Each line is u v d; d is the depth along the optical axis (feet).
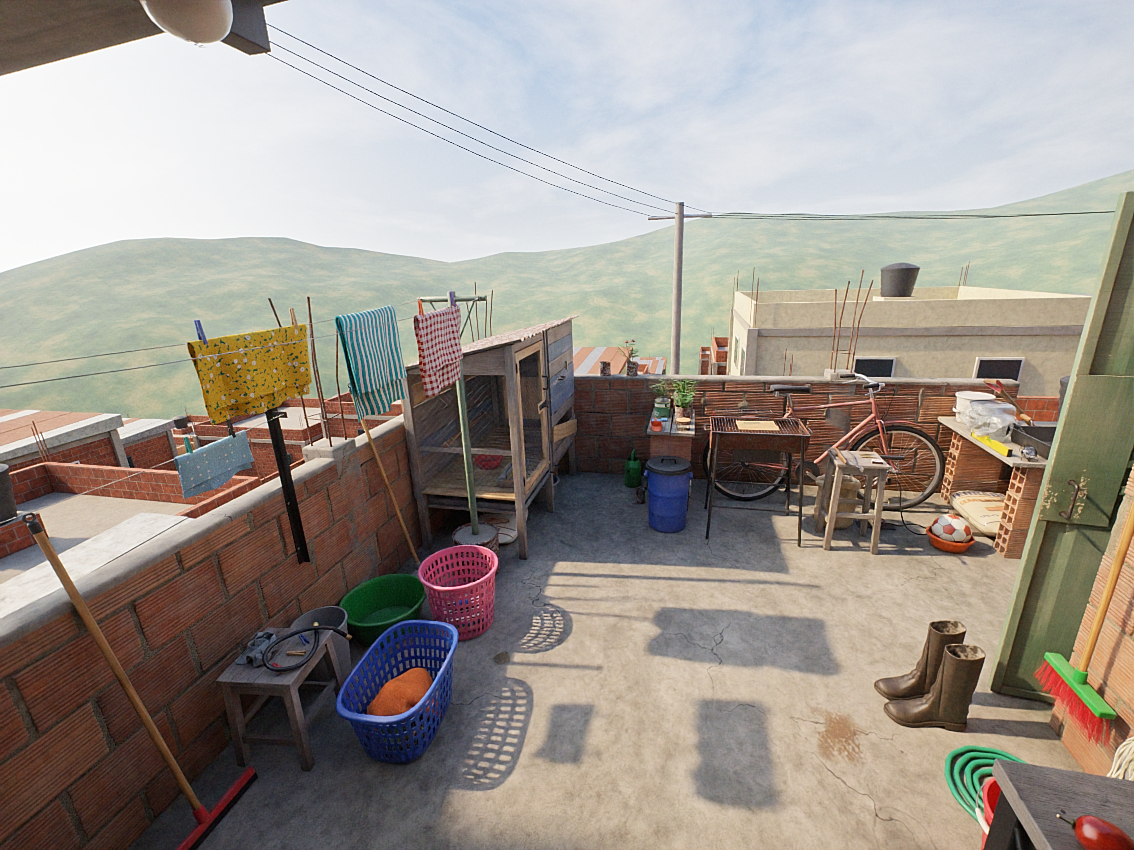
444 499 11.189
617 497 13.808
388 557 10.387
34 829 4.790
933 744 6.482
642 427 14.732
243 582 6.976
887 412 11.967
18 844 4.678
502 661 8.099
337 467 8.754
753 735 6.693
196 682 6.360
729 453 14.365
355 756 6.605
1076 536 6.296
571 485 14.688
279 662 6.396
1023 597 6.694
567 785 6.135
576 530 12.130
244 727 6.463
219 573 6.636
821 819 5.658
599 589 9.866
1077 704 5.815
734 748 6.523
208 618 6.488
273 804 6.036
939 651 6.844
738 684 7.515
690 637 8.502
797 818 5.677
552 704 7.287
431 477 11.776
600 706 7.224
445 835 5.637
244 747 6.475
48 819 4.902
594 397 14.794
